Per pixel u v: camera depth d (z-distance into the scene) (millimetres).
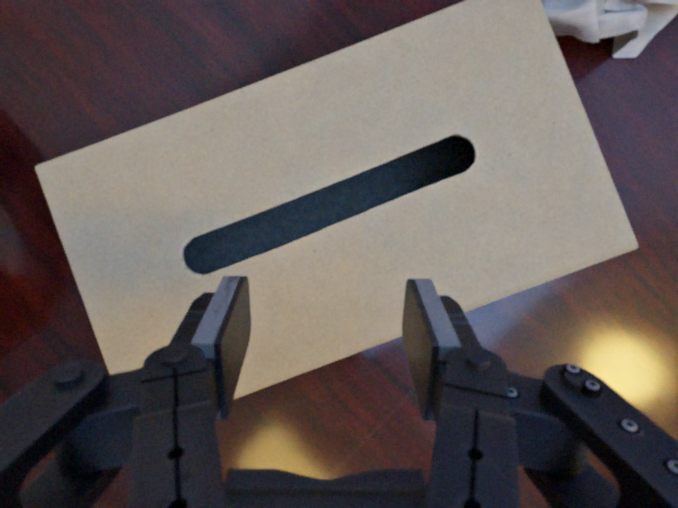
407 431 314
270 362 221
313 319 221
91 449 88
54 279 318
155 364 92
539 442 91
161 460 65
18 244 319
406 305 137
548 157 219
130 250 223
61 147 320
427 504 59
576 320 315
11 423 77
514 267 219
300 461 314
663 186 318
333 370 315
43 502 85
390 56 223
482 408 83
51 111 321
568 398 86
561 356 315
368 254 221
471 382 90
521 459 94
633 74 320
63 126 321
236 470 72
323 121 223
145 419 72
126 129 321
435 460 66
